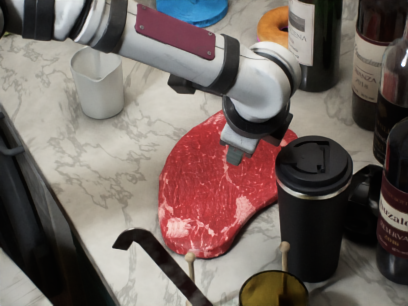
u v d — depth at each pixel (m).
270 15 1.494
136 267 1.187
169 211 1.230
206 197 1.243
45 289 1.813
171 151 1.313
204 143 1.317
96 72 1.415
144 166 1.317
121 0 0.827
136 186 1.290
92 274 1.442
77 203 1.274
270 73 0.865
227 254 1.193
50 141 1.367
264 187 1.249
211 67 0.855
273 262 1.179
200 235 1.196
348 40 1.494
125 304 1.147
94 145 1.355
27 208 1.737
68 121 1.396
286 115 0.969
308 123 1.360
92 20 0.807
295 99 1.400
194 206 1.231
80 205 1.271
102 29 0.814
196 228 1.204
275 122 0.973
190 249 1.186
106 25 0.814
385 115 1.162
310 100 1.396
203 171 1.278
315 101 1.394
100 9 0.809
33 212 1.742
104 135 1.369
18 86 1.463
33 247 1.760
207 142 1.318
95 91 1.341
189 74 0.860
